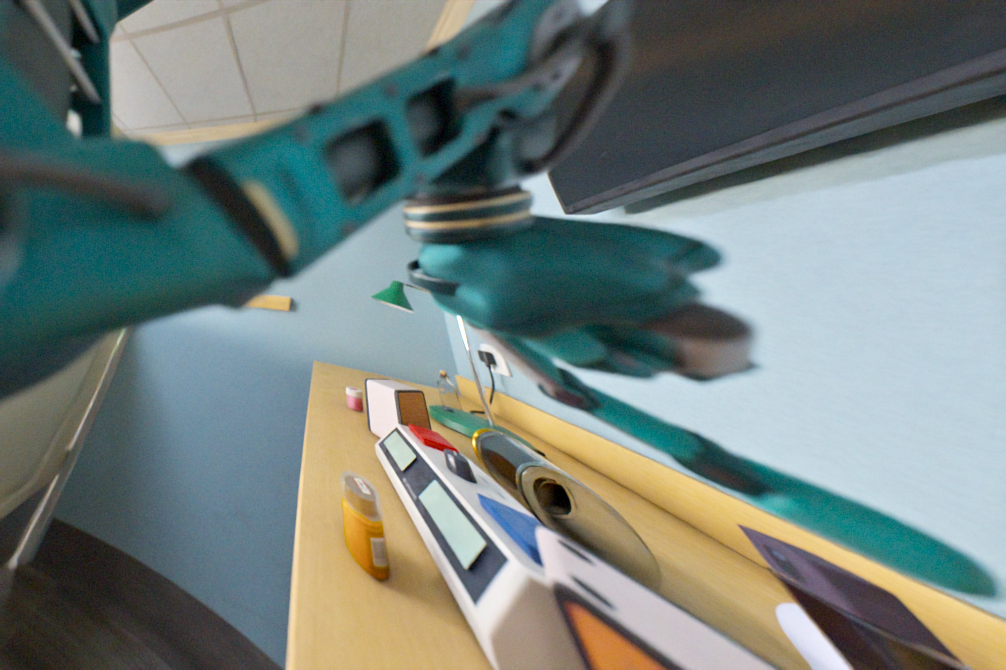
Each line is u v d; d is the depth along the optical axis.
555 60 0.104
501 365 0.736
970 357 0.324
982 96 0.302
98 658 0.889
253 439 1.025
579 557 0.171
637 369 0.126
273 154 0.068
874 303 0.347
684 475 0.449
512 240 0.133
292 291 1.251
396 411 0.415
